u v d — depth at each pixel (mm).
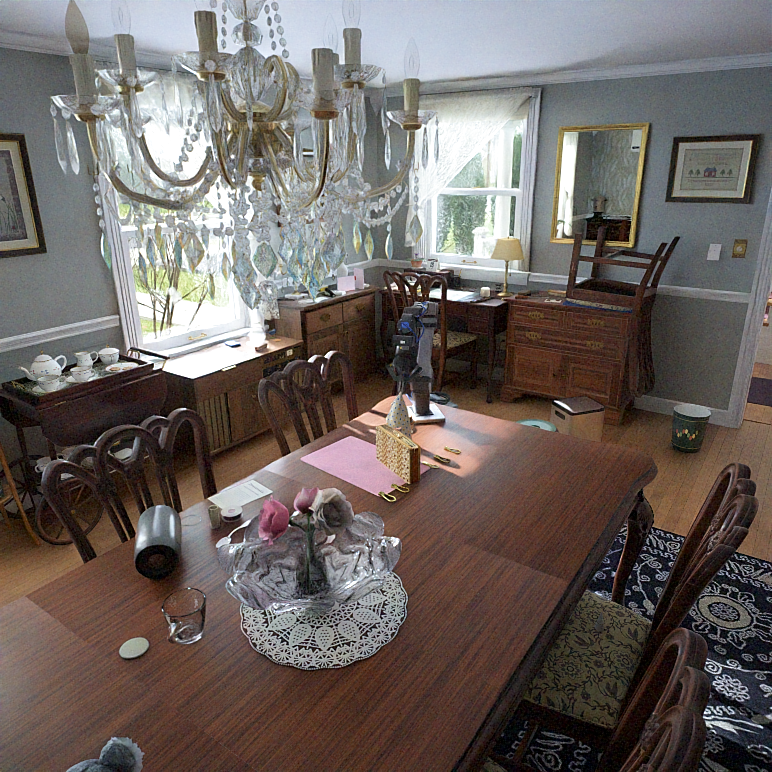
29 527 2869
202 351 3872
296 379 4130
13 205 2911
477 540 1614
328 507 1237
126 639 1287
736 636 2328
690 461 3699
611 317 4013
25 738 1066
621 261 3775
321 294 4573
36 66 2893
